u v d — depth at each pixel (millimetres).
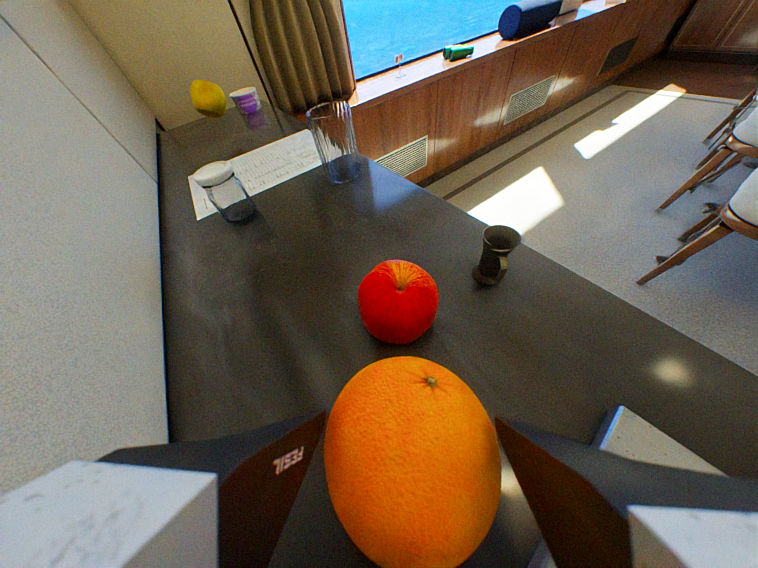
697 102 2022
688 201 1340
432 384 95
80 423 130
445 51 1401
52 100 296
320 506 146
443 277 241
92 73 505
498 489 80
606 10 1705
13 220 162
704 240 833
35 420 114
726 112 1858
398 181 367
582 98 2353
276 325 235
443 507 69
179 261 325
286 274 278
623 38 2070
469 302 219
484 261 213
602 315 193
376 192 357
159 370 205
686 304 990
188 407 197
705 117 1857
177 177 514
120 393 161
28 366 124
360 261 273
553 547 56
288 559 134
